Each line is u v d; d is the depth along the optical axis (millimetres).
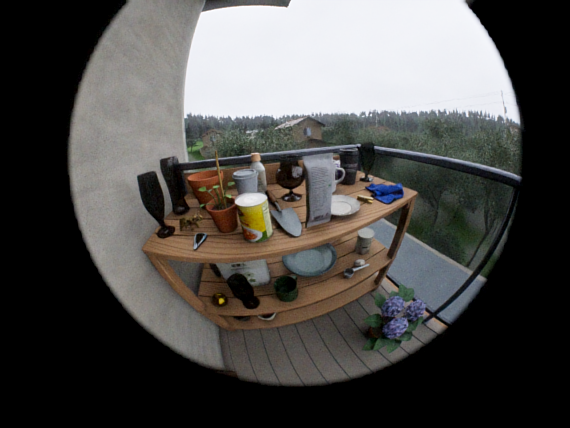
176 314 126
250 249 264
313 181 307
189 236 273
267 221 302
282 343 251
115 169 154
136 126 259
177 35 379
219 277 434
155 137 386
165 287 183
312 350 195
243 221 281
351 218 358
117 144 166
